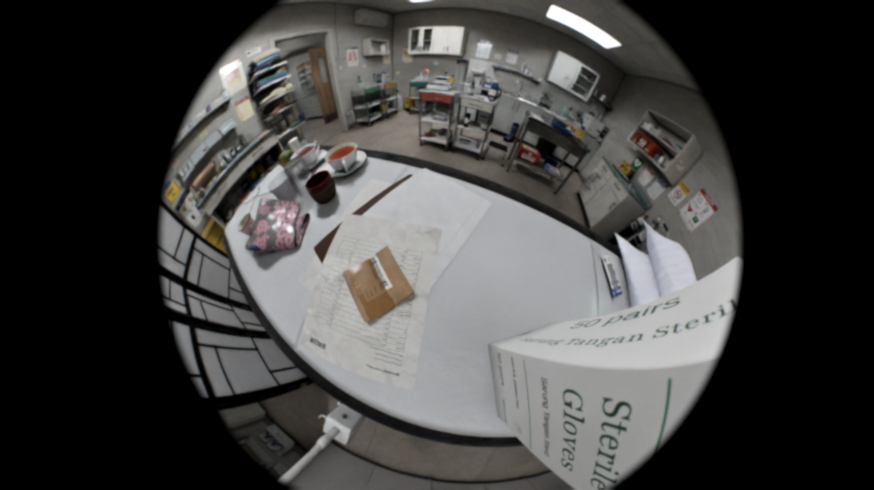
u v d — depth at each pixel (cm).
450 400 15.4
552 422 5.3
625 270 30.1
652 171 75.7
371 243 26.1
